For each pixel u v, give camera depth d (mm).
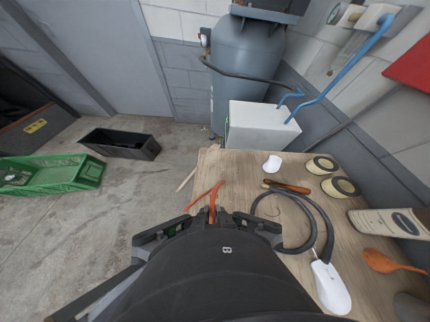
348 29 439
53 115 1443
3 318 667
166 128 1782
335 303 220
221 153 454
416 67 260
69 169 1228
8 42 1023
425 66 249
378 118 378
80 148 1404
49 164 1162
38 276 774
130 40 1096
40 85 1359
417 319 219
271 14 530
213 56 786
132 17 969
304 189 366
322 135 572
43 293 735
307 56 705
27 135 1253
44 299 722
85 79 1393
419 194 294
